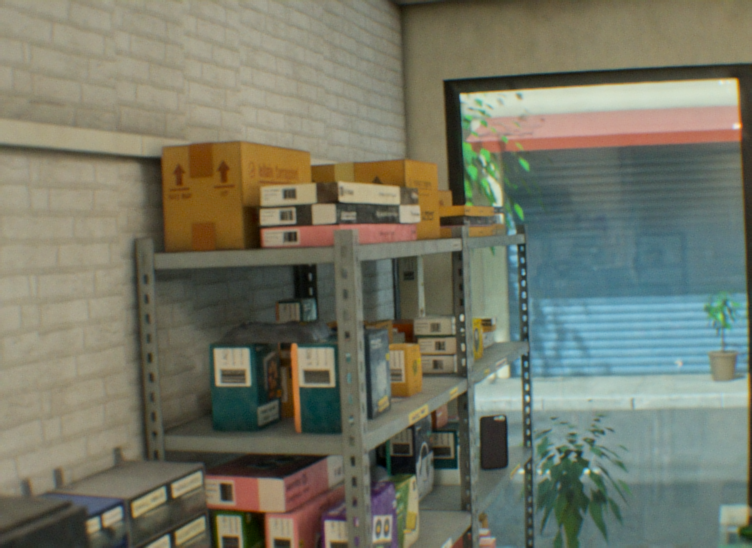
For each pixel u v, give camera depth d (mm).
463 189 4114
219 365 2253
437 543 2664
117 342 2164
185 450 2214
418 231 2765
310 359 2192
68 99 2016
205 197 2241
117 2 2186
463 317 3140
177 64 2433
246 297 2752
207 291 2549
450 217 3027
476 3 4029
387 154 3895
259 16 2869
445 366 3043
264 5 2902
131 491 1900
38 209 1920
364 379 2131
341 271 2101
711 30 3790
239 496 2257
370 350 2329
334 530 2197
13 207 1848
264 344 2279
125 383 2187
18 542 1071
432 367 3054
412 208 2613
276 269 2936
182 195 2254
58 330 1969
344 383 2108
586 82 3952
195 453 2460
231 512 2260
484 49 4028
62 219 1992
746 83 3787
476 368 3126
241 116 2752
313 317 2786
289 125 3049
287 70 3045
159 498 1958
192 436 2208
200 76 2541
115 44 2179
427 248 2598
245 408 2241
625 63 3884
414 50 4103
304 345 2196
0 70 1812
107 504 1803
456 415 4114
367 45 3721
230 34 2699
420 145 4110
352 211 2254
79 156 2051
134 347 2227
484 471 3459
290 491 2253
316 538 2314
